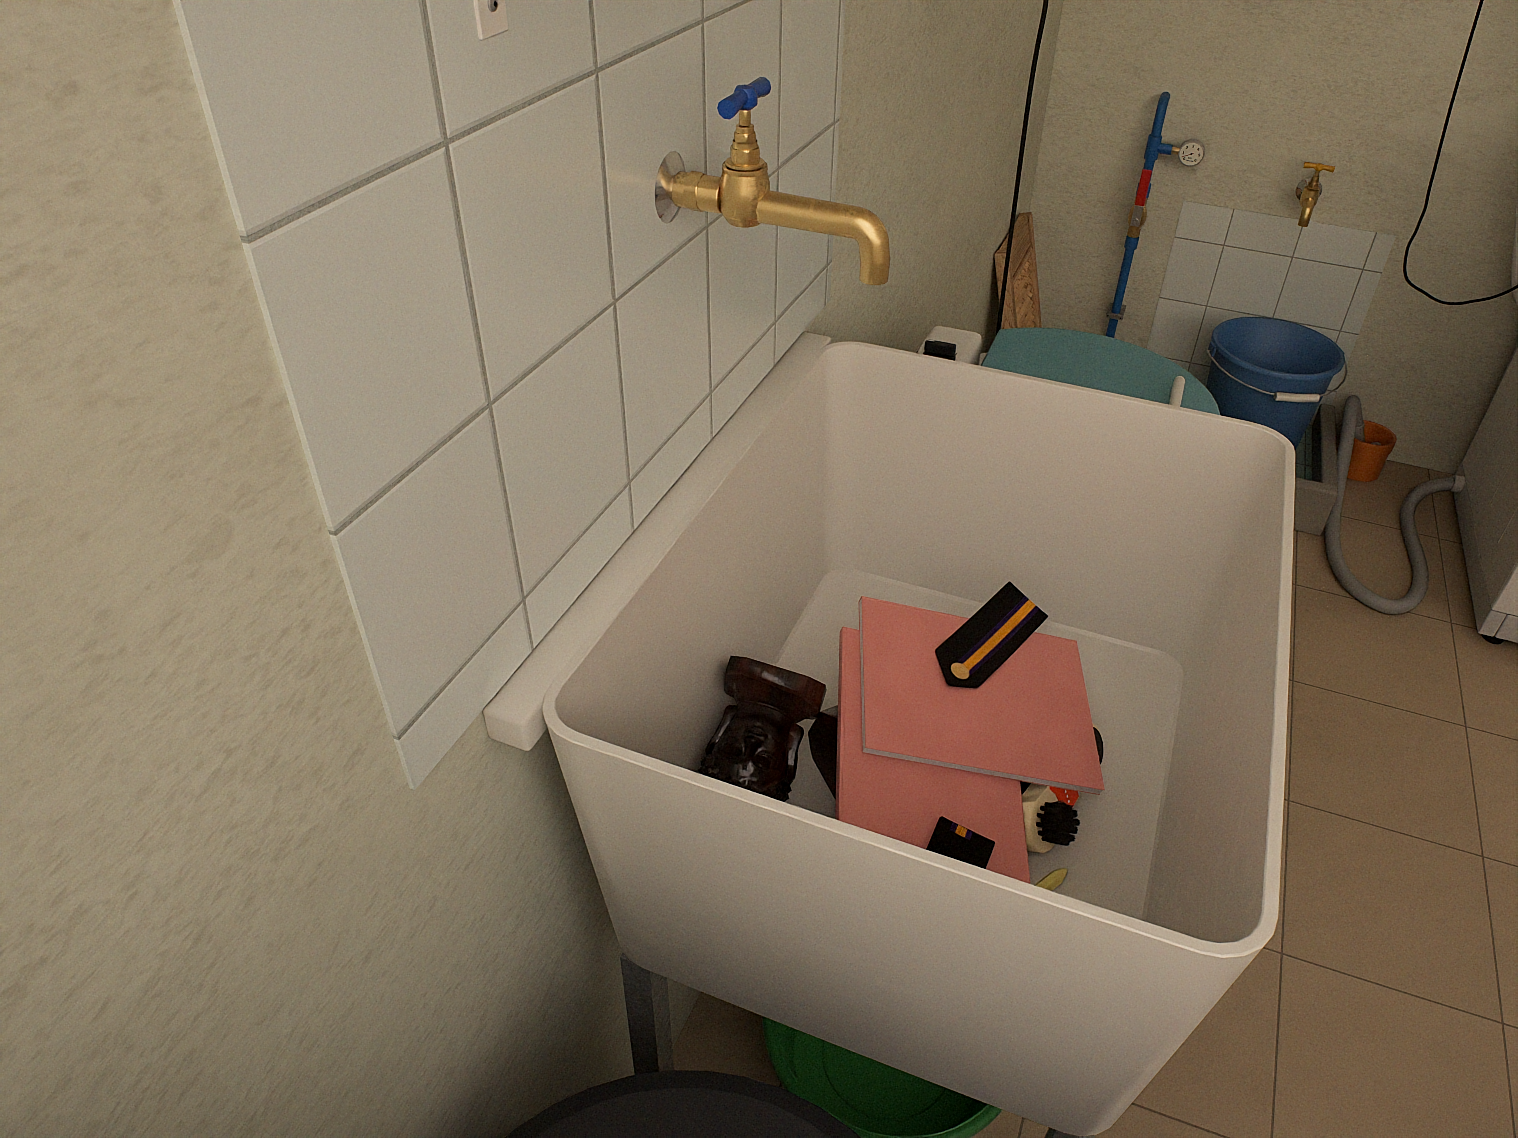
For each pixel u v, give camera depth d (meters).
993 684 0.990
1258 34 2.102
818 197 1.055
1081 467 1.078
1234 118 2.211
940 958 0.672
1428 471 2.472
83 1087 0.451
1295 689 1.904
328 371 0.482
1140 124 2.291
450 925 0.732
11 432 0.351
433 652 0.622
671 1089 0.758
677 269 0.797
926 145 1.423
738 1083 0.766
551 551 0.726
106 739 0.421
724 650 0.990
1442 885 1.579
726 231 0.864
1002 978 0.659
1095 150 2.360
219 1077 0.537
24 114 0.327
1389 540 2.258
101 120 0.352
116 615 0.411
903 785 0.904
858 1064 1.361
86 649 0.402
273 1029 0.571
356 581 0.539
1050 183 2.442
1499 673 1.940
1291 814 1.684
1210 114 2.225
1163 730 1.073
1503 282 2.187
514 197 0.582
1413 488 2.415
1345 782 1.736
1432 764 1.767
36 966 0.413
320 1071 0.624
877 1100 1.324
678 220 0.778
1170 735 1.066
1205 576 1.084
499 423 0.626
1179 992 0.596
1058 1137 0.784
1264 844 0.622
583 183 0.644
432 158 0.511
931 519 1.182
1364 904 1.554
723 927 0.763
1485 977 1.458
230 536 0.457
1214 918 0.678
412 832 0.656
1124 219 2.424
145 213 0.378
